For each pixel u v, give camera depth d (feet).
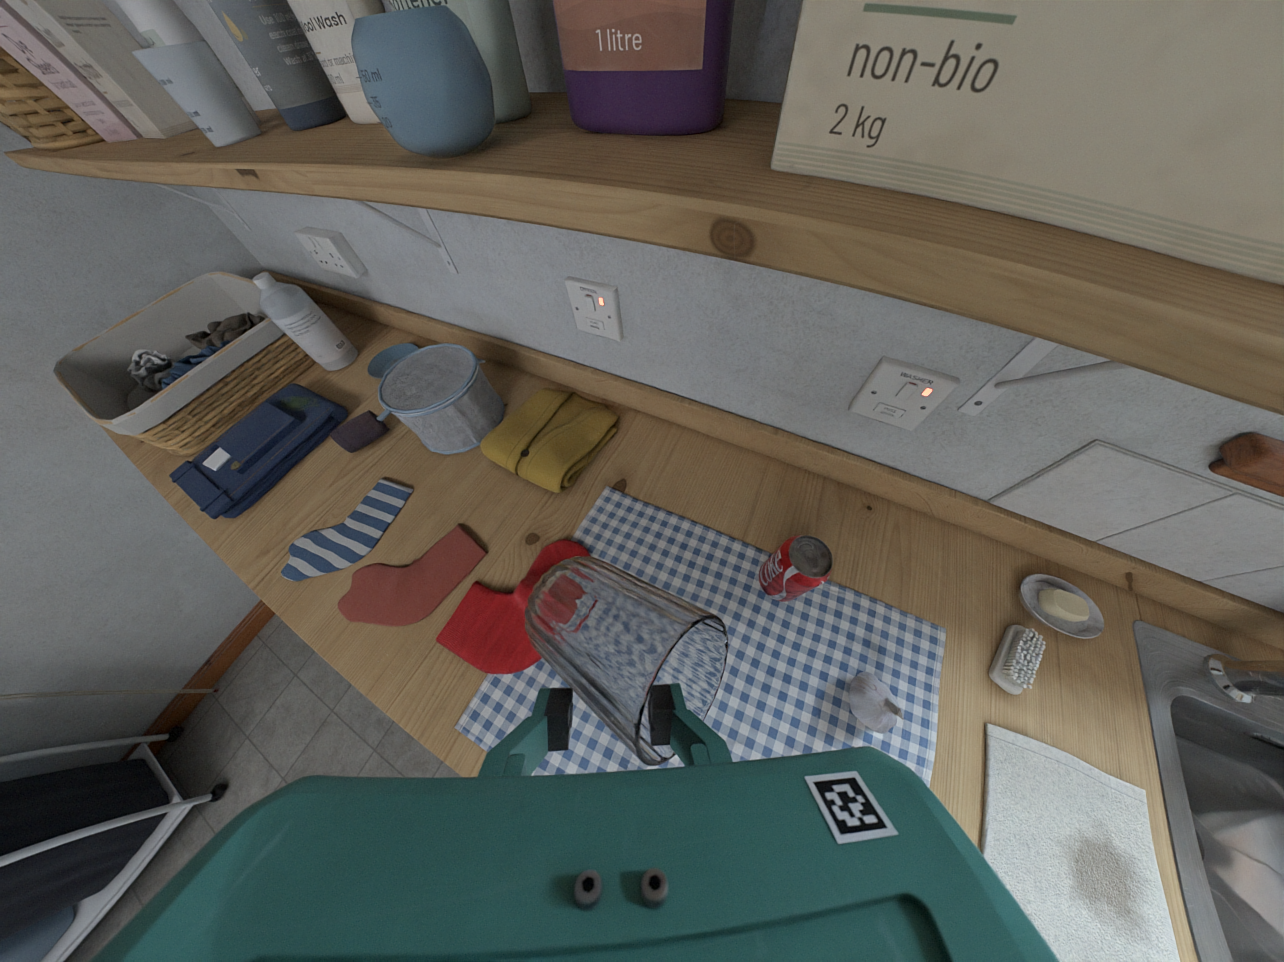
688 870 0.230
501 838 0.242
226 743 3.416
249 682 3.769
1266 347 0.273
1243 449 0.818
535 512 1.737
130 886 2.721
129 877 2.534
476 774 1.164
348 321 2.770
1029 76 0.306
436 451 1.946
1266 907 1.159
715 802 0.281
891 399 1.286
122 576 2.771
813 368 1.386
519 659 1.344
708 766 0.319
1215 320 0.283
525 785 0.287
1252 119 0.260
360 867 0.211
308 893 0.191
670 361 1.724
